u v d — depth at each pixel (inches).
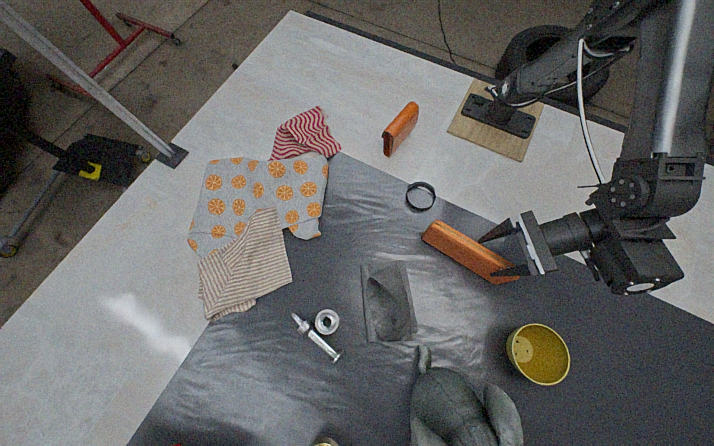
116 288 23.77
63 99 76.36
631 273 12.97
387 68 31.95
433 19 85.00
